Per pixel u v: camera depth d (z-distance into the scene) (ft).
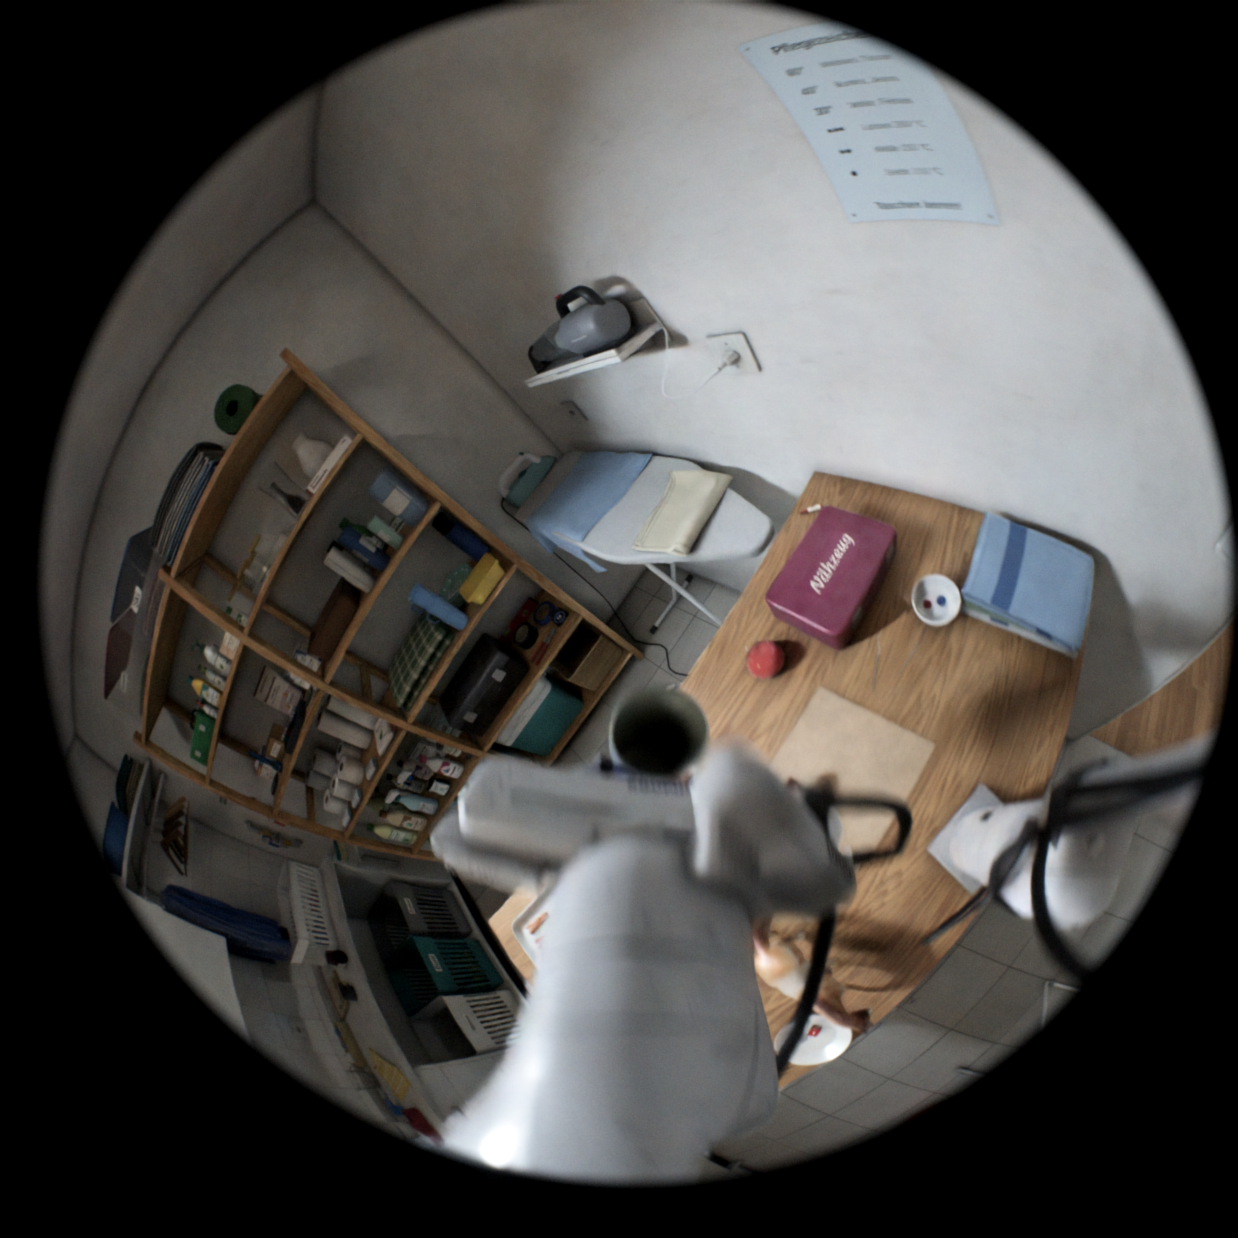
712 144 0.768
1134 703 0.906
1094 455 0.690
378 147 0.902
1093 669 1.319
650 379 2.737
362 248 2.438
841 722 1.568
